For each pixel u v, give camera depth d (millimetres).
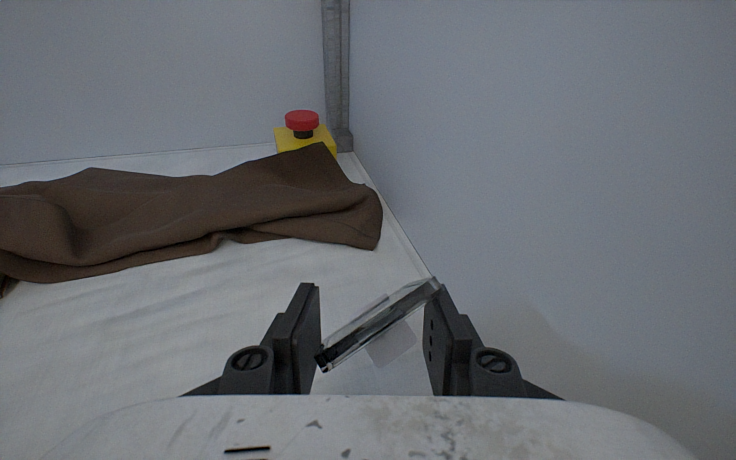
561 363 161
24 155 403
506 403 52
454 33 200
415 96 264
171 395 199
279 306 256
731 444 100
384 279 284
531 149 157
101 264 278
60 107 385
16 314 238
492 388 74
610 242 126
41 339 224
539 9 140
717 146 92
